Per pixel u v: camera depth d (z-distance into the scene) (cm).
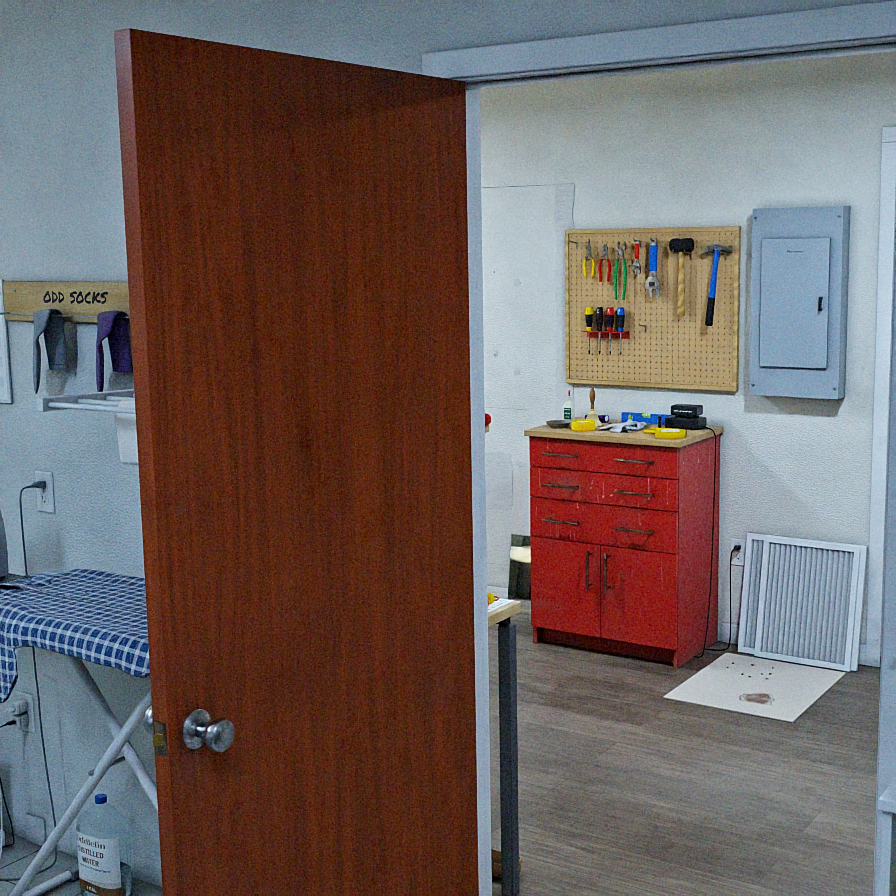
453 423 275.0
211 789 221.5
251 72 217.2
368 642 255.6
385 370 253.9
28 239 352.2
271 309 225.4
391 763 265.0
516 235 593.3
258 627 228.5
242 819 228.6
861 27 224.9
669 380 559.6
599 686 512.1
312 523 238.7
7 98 348.9
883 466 515.5
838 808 400.2
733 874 360.3
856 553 523.1
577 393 587.4
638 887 354.1
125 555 348.5
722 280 540.3
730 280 538.5
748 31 235.8
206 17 306.9
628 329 566.9
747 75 524.8
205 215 210.8
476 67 267.6
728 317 541.1
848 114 505.2
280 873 238.2
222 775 223.5
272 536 229.8
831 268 508.1
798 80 513.9
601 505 537.9
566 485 545.7
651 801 407.6
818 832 384.5
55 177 342.9
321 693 244.5
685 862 367.7
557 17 257.4
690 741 455.0
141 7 317.8
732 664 533.4
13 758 387.9
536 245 588.4
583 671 530.0
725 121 532.4
